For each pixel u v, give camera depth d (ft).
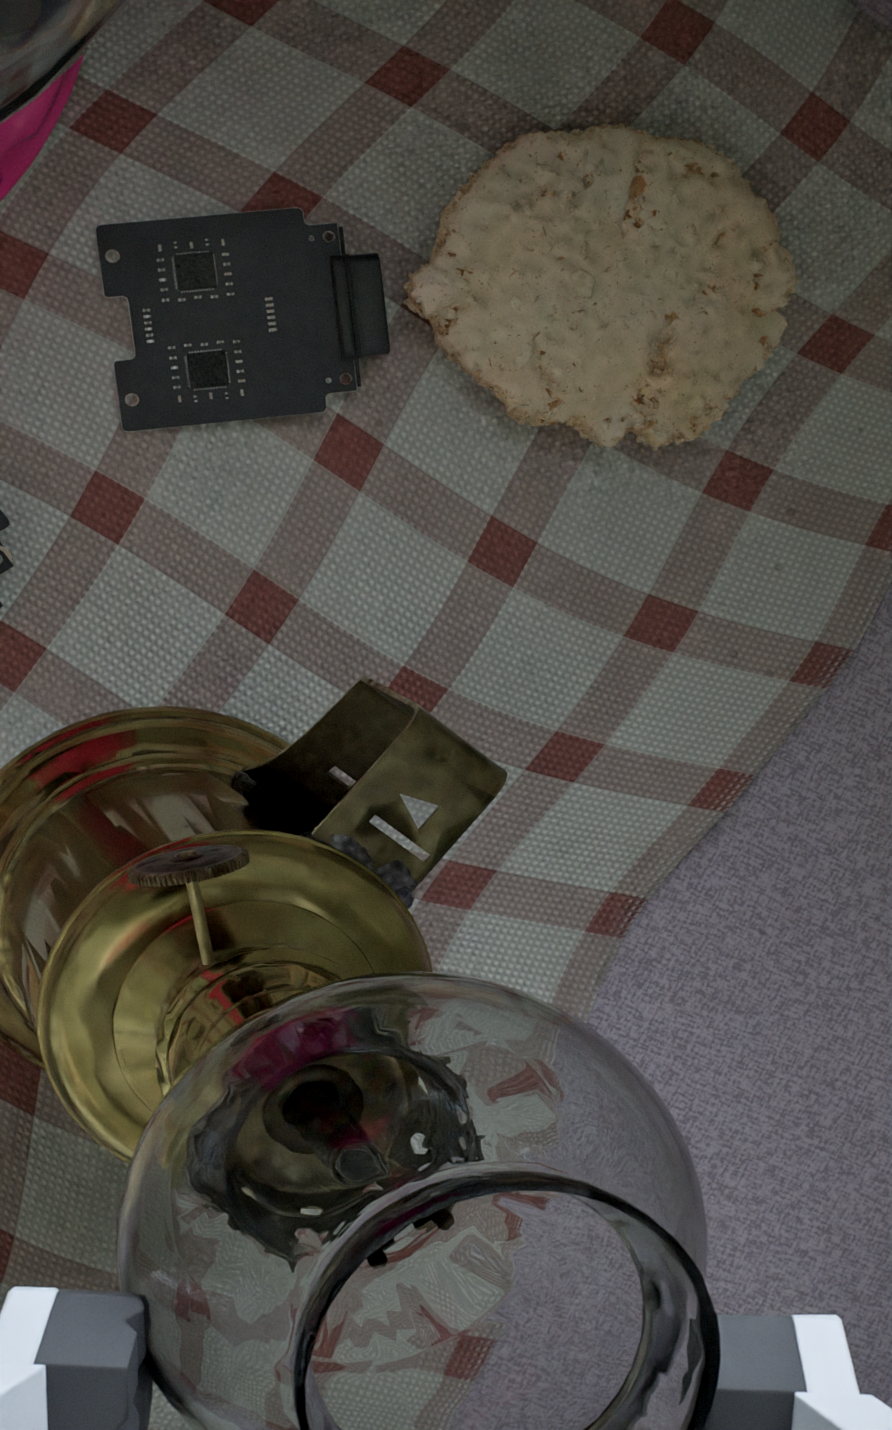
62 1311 0.836
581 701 1.544
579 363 1.474
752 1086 1.619
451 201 1.460
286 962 1.135
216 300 1.441
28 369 1.430
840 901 1.614
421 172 1.471
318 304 1.453
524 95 1.479
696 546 1.547
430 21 1.459
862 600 1.578
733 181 1.486
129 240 1.427
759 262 1.496
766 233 1.498
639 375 1.486
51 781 1.433
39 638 1.456
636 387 1.489
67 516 1.449
